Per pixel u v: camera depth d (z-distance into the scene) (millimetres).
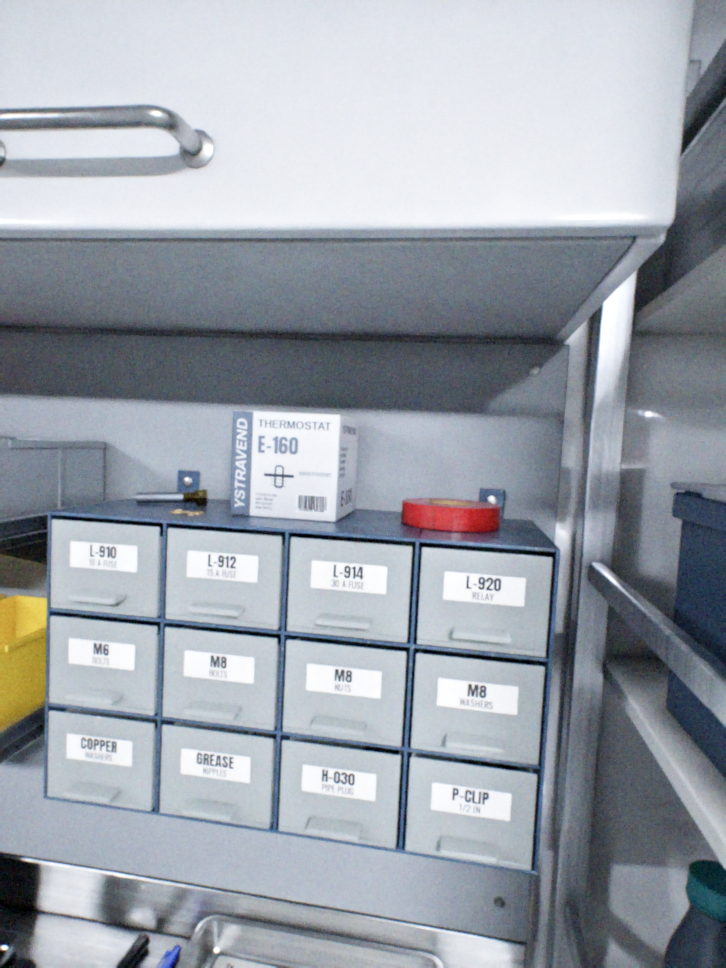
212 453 628
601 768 599
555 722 603
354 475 570
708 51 542
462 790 438
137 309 530
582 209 289
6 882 703
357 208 306
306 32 304
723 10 538
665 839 594
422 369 587
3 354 659
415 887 624
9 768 693
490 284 391
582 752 567
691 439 565
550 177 290
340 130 304
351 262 358
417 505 488
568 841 575
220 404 623
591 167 287
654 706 472
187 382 627
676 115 280
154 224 324
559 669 599
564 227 293
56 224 333
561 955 584
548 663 424
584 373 576
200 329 614
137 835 672
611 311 537
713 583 399
